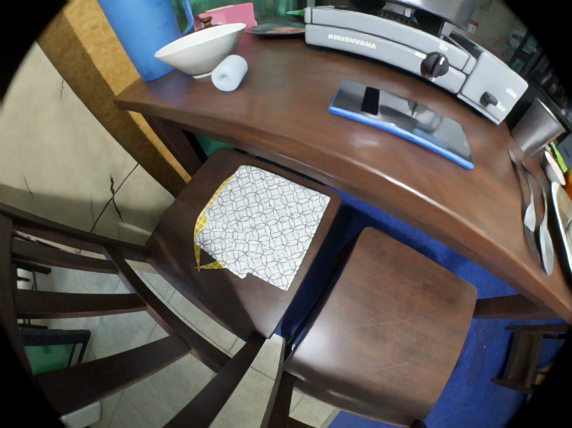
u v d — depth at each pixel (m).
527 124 0.109
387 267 0.368
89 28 0.124
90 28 0.126
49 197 0.164
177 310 0.739
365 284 0.357
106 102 0.285
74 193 0.216
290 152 0.151
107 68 0.233
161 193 0.453
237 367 0.194
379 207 0.225
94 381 0.059
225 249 0.395
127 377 0.088
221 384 0.147
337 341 0.312
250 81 0.182
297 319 0.716
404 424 0.195
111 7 0.082
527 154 0.129
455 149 0.116
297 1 0.636
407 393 0.235
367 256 0.383
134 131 0.412
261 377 0.607
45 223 0.139
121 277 0.242
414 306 0.324
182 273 0.384
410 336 0.297
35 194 0.134
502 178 0.113
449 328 0.287
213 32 0.195
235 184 0.429
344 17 0.151
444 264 0.755
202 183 0.488
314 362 0.296
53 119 0.124
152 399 0.508
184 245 0.413
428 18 0.124
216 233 0.414
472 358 0.499
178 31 0.198
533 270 0.070
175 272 0.385
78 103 0.155
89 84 0.215
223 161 0.517
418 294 0.335
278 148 0.154
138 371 0.104
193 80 0.204
